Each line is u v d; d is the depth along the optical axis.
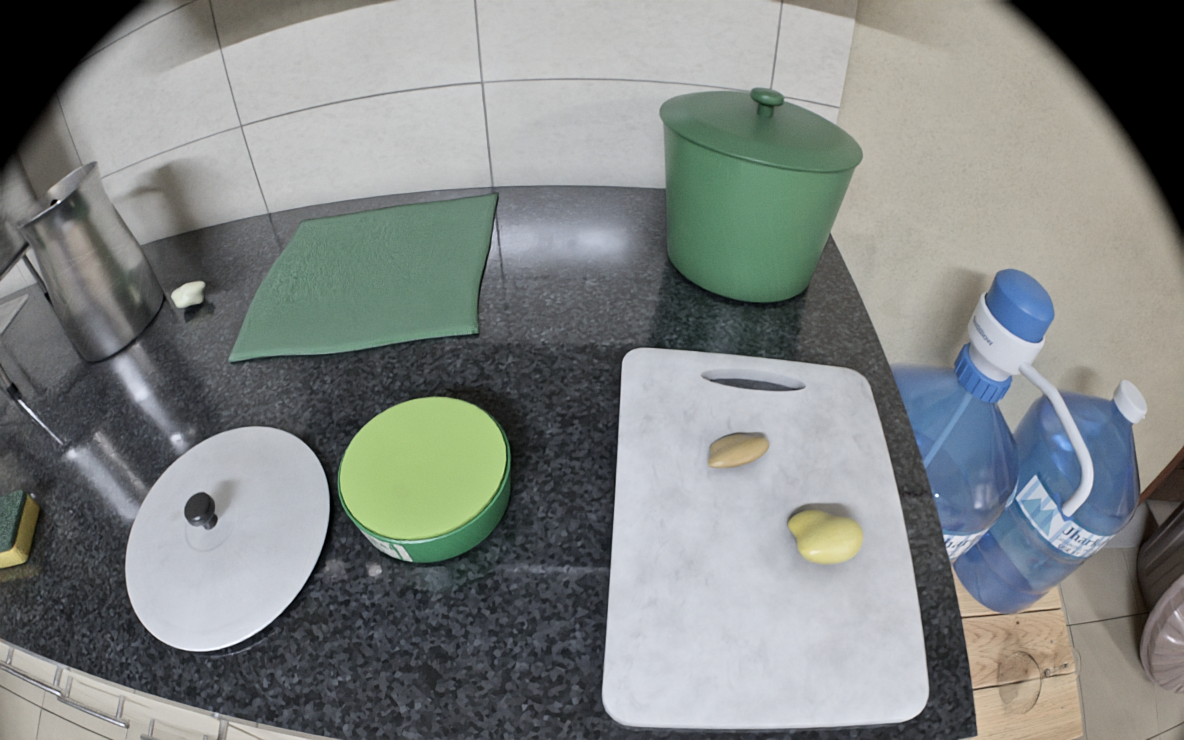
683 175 0.427
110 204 0.426
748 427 0.414
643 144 0.572
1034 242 0.582
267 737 0.587
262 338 0.490
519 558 0.375
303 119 0.528
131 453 0.430
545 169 0.606
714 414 0.420
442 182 0.620
